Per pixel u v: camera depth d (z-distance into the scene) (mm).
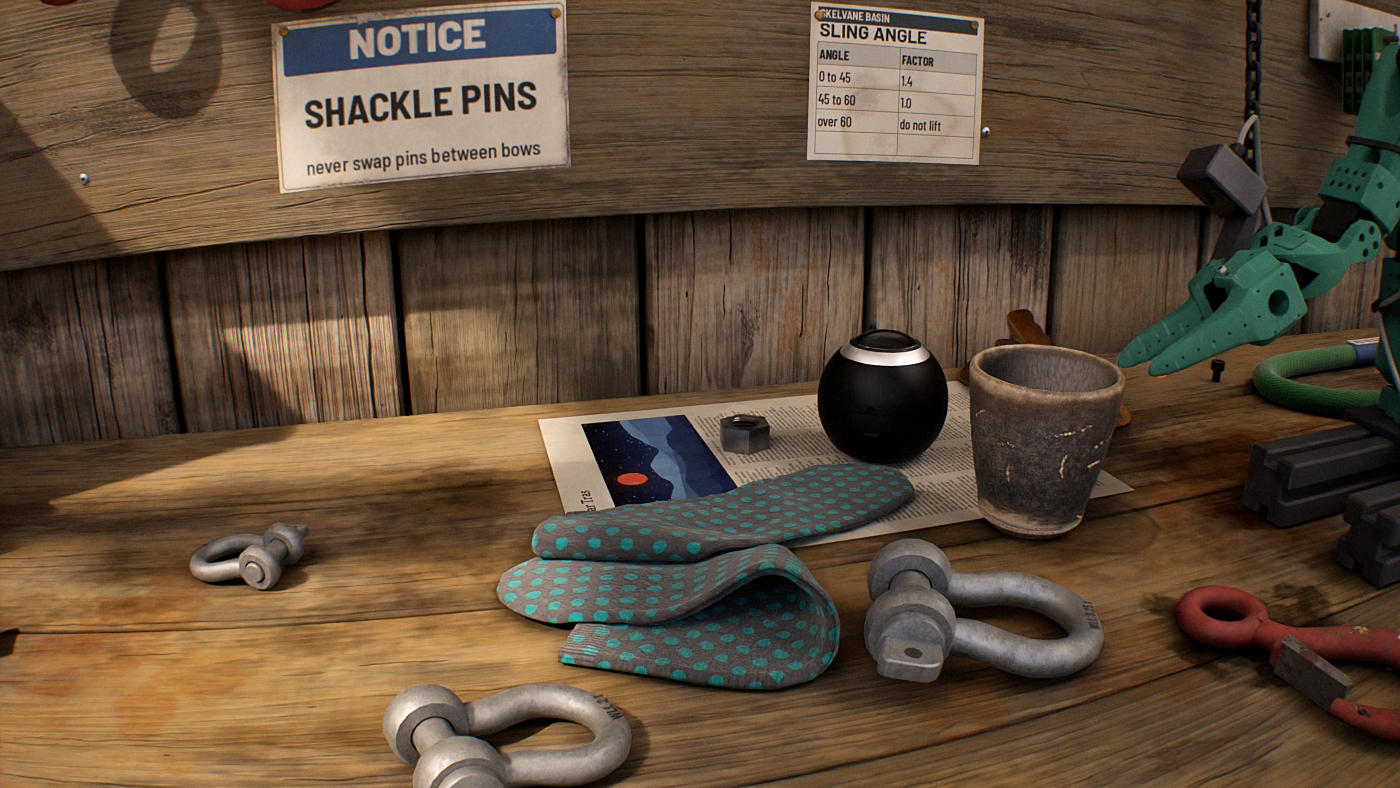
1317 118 857
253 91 603
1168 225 874
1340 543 446
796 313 794
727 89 695
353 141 632
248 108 605
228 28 585
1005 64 747
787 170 723
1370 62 788
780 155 719
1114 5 759
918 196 758
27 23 535
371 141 635
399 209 655
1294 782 292
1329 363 790
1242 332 470
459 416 705
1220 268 497
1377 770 287
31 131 558
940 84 736
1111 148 795
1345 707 313
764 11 685
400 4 616
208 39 583
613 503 557
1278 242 502
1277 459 510
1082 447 472
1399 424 523
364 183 642
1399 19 842
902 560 419
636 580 448
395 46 622
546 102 662
